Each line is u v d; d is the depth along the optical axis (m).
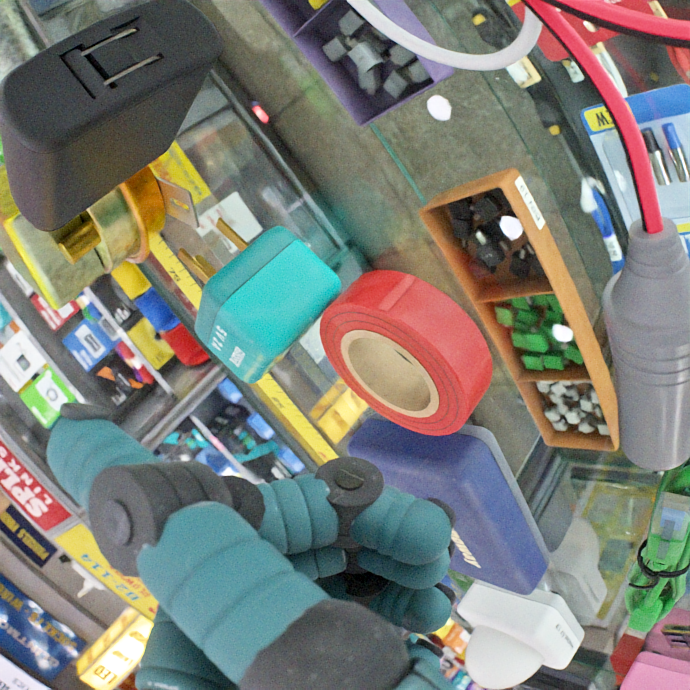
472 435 0.169
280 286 0.157
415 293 0.139
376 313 0.138
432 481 0.172
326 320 0.159
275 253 0.161
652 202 0.064
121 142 0.123
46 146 0.092
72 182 0.120
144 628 1.363
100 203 0.186
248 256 0.158
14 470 1.084
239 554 0.058
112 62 0.100
